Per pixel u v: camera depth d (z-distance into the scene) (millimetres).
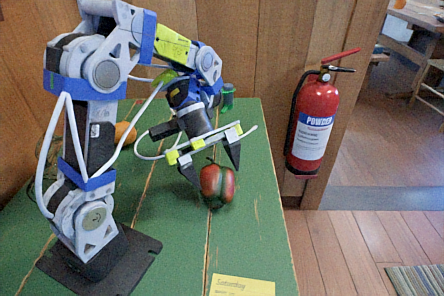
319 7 796
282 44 873
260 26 839
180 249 439
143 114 818
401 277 1096
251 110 822
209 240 453
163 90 475
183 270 410
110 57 282
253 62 917
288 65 919
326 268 1148
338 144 1116
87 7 295
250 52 894
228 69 937
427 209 1392
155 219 491
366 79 2413
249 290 382
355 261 1170
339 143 1113
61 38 276
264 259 422
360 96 2500
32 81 627
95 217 339
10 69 561
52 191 333
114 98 310
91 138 304
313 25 831
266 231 464
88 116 297
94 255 364
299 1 788
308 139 923
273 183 561
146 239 446
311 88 846
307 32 845
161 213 502
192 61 419
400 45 2718
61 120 739
